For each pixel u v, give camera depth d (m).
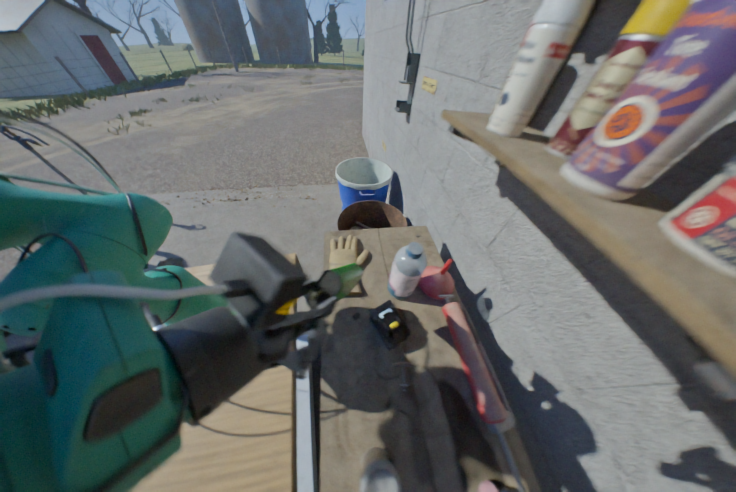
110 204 0.258
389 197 1.922
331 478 0.320
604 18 0.262
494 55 0.495
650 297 0.246
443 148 0.829
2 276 1.293
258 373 0.142
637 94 0.150
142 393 0.069
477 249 0.657
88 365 0.054
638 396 0.255
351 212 1.409
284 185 2.449
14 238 0.200
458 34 0.634
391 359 0.472
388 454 0.349
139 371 0.065
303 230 1.903
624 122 0.161
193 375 0.102
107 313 0.066
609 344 0.296
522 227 0.470
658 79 0.135
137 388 0.066
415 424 0.384
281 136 3.622
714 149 0.182
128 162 2.702
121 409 0.064
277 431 0.364
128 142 3.227
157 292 0.078
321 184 2.511
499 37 0.469
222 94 6.266
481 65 0.548
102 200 0.255
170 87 6.763
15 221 0.192
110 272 0.082
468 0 0.561
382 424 0.382
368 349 0.486
